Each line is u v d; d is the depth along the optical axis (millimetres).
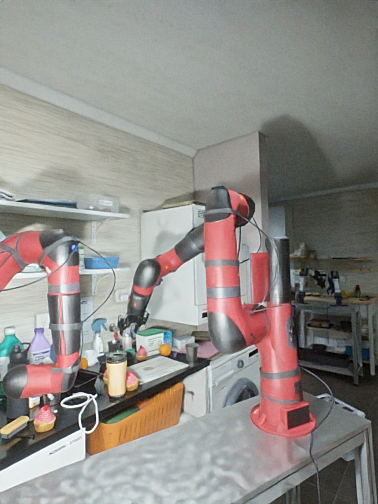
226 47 1310
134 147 2089
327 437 879
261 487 704
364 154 2771
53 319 856
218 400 1733
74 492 700
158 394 1778
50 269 845
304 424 928
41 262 856
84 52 1321
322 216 4348
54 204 1414
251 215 1039
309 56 1383
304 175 3465
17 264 896
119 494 688
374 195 3926
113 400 1197
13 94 1492
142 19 1148
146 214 2049
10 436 968
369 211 3961
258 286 940
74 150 1735
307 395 1143
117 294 1886
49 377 868
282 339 952
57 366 879
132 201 2056
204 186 2513
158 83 1569
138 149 2117
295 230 4603
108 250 1889
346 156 2817
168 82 1562
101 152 1877
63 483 728
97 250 1827
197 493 684
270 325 977
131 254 2030
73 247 865
